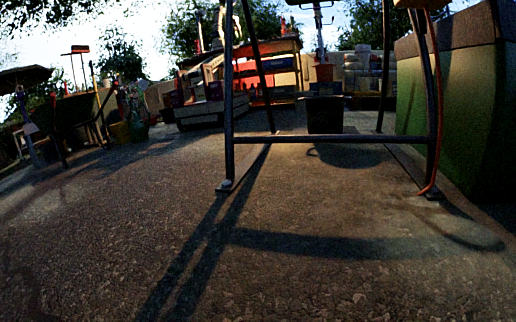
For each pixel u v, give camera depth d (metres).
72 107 1.147
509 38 0.128
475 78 0.263
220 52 1.894
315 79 2.682
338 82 1.900
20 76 2.690
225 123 0.592
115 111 2.507
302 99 0.976
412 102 0.662
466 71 0.292
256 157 0.791
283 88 2.208
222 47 1.892
